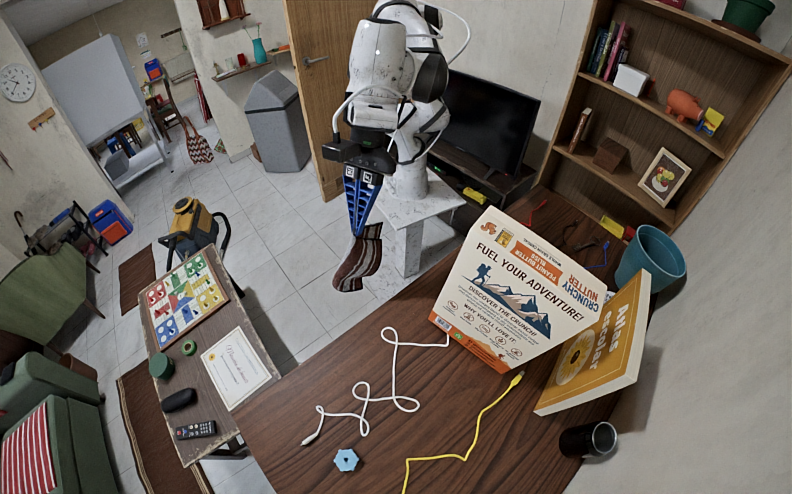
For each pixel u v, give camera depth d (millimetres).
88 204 1580
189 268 1083
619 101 853
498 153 1256
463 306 464
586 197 1267
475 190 1583
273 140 2008
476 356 557
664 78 631
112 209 1681
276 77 1766
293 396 510
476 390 512
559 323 326
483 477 407
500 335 442
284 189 2132
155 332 913
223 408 767
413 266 1516
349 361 558
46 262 917
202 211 1635
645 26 564
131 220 1994
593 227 789
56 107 979
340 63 1344
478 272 381
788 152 198
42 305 927
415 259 1473
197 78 1765
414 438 461
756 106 325
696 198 623
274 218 1922
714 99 504
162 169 2587
